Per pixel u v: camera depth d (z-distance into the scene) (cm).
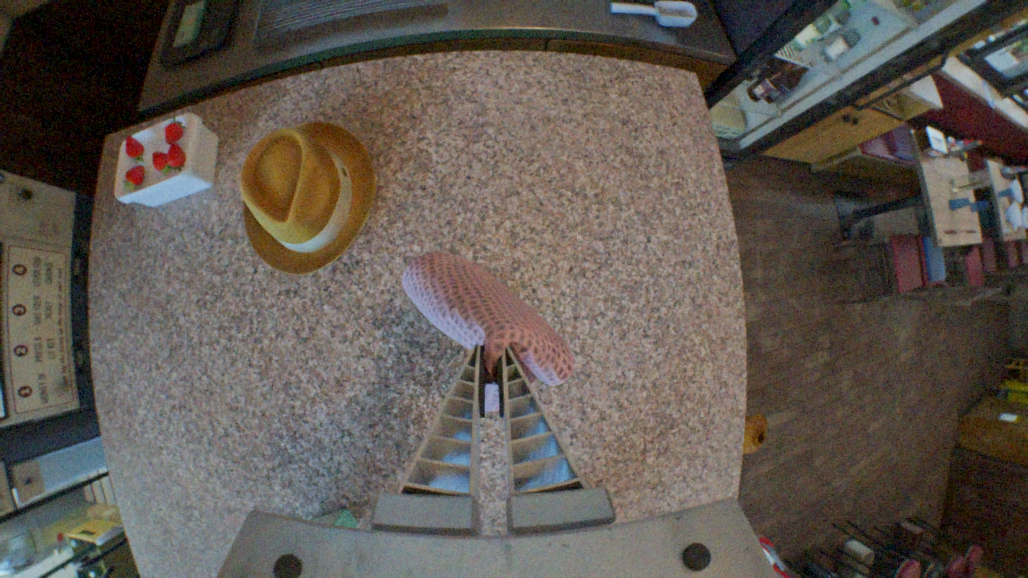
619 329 53.6
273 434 46.6
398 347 49.9
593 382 52.7
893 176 158.1
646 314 54.2
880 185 177.6
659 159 56.1
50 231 41.3
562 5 57.5
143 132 38.0
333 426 48.0
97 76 63.3
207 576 42.0
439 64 52.7
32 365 35.9
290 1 48.3
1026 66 70.6
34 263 37.7
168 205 45.6
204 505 43.5
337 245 49.4
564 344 19.5
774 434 152.2
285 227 39.1
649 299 54.4
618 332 53.6
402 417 49.3
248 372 46.7
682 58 64.9
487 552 5.4
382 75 51.5
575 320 52.9
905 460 171.4
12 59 37.1
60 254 43.9
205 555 42.5
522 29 56.5
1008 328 216.8
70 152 58.9
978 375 197.0
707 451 54.6
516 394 12.8
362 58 57.4
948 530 172.0
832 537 157.6
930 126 140.4
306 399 47.7
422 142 51.7
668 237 55.4
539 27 56.5
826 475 157.3
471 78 53.1
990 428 156.6
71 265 47.1
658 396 53.9
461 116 52.6
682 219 55.9
